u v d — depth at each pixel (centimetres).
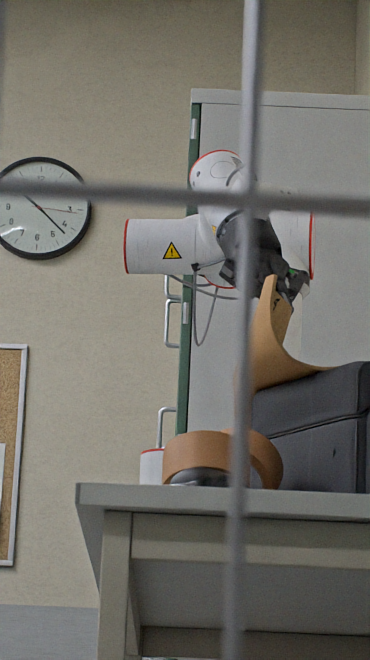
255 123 66.5
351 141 359.6
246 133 66.5
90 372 573.8
